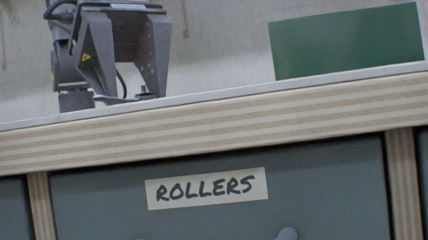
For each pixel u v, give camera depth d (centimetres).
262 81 105.4
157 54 56.1
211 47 107.7
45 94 116.9
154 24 56.4
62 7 84.6
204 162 33.5
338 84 29.4
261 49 105.3
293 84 30.0
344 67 89.5
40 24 117.0
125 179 34.8
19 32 118.4
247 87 30.6
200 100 31.3
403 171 31.0
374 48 88.5
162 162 34.4
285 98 30.0
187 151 31.4
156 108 32.0
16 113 118.8
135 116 32.2
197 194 33.6
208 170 33.4
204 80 108.2
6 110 119.5
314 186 31.9
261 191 32.6
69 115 33.4
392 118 28.6
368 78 29.0
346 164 31.4
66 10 86.7
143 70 59.0
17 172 34.3
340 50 89.6
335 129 29.4
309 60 90.6
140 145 32.1
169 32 57.2
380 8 88.2
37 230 36.9
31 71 117.7
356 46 89.0
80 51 55.3
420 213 30.9
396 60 87.8
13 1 118.7
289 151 32.2
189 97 31.5
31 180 36.9
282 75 91.5
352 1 100.9
